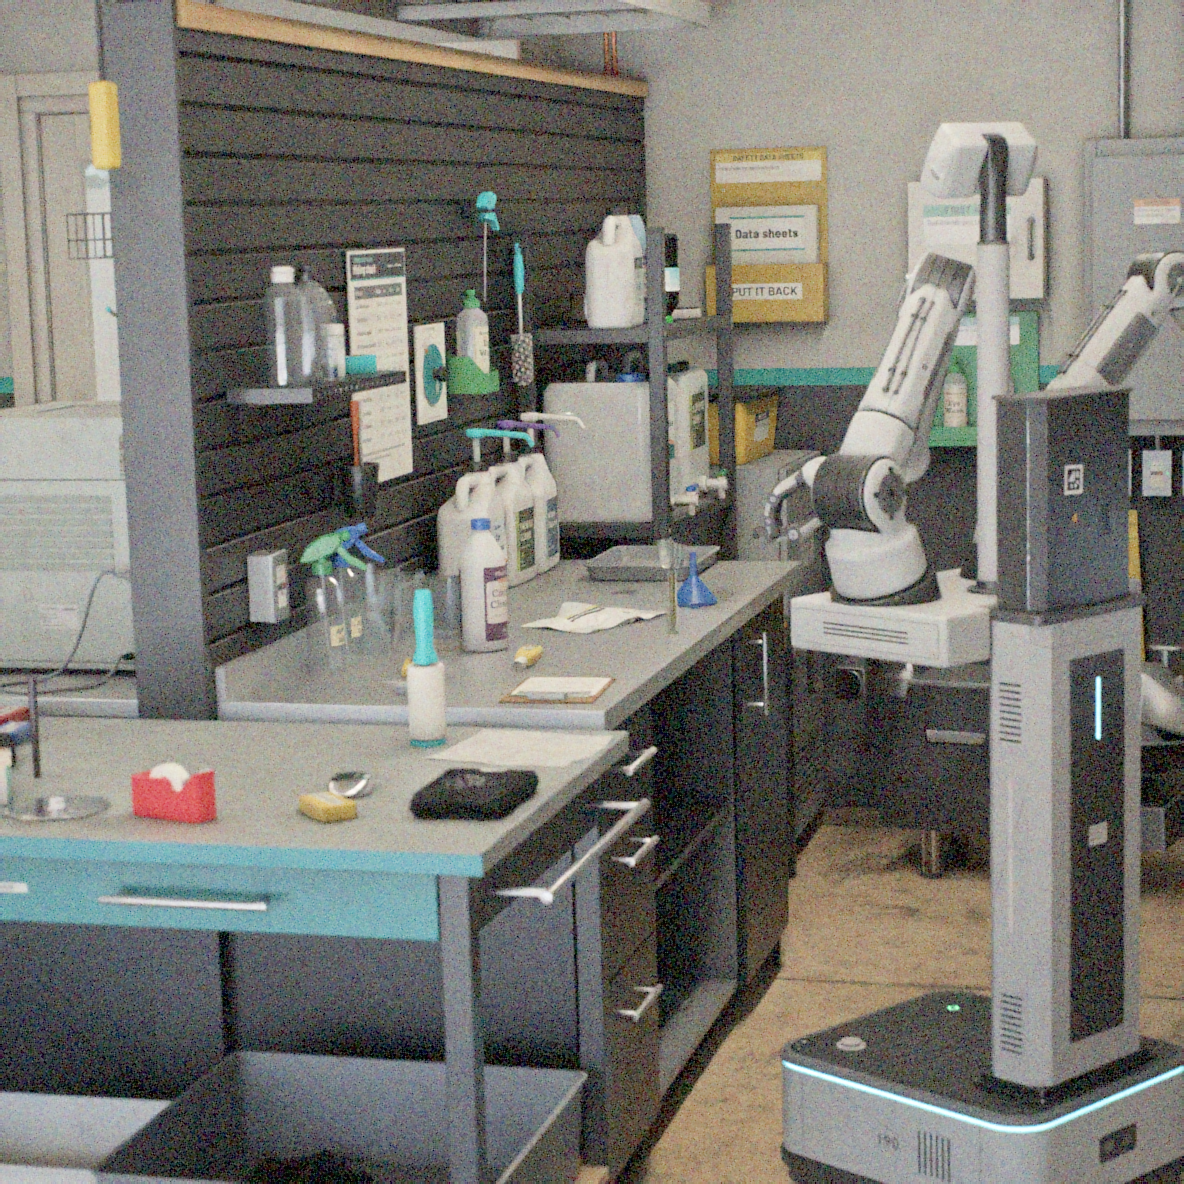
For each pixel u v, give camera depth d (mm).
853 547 4008
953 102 6582
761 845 5346
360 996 4107
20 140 7257
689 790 5184
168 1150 3728
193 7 3950
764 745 5365
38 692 4200
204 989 4135
